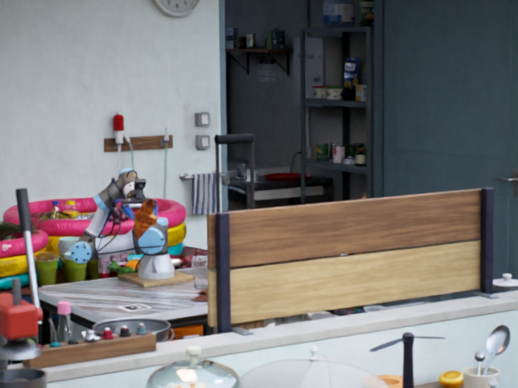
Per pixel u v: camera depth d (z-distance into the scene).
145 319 3.516
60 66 6.403
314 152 8.828
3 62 6.252
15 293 2.748
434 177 7.146
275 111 9.229
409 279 3.743
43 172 6.416
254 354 3.336
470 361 3.716
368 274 3.665
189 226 6.869
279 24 9.093
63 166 6.466
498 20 6.667
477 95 6.830
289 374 3.161
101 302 4.187
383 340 3.547
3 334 2.742
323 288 3.590
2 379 2.815
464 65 6.887
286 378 3.149
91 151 6.535
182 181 6.819
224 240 3.380
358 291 3.653
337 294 3.617
